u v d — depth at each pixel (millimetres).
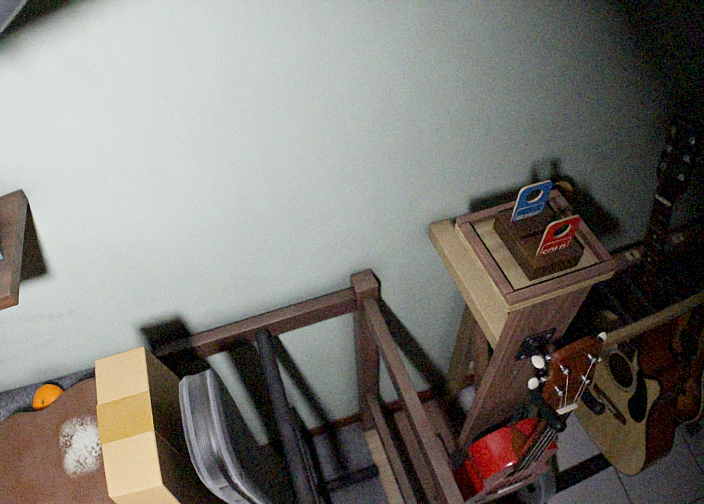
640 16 719
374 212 879
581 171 986
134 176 667
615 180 1051
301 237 867
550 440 793
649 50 784
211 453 563
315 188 790
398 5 603
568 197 839
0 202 601
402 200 879
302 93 654
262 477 766
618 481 1497
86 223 698
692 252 1170
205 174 702
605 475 1516
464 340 1260
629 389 1253
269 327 976
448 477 779
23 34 470
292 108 667
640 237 1299
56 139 586
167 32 539
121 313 867
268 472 868
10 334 811
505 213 653
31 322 808
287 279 945
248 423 1383
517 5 652
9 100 521
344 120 709
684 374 1134
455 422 1619
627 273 1144
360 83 671
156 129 625
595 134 912
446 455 1482
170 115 617
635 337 1176
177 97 602
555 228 574
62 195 649
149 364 596
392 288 1090
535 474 1009
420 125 761
